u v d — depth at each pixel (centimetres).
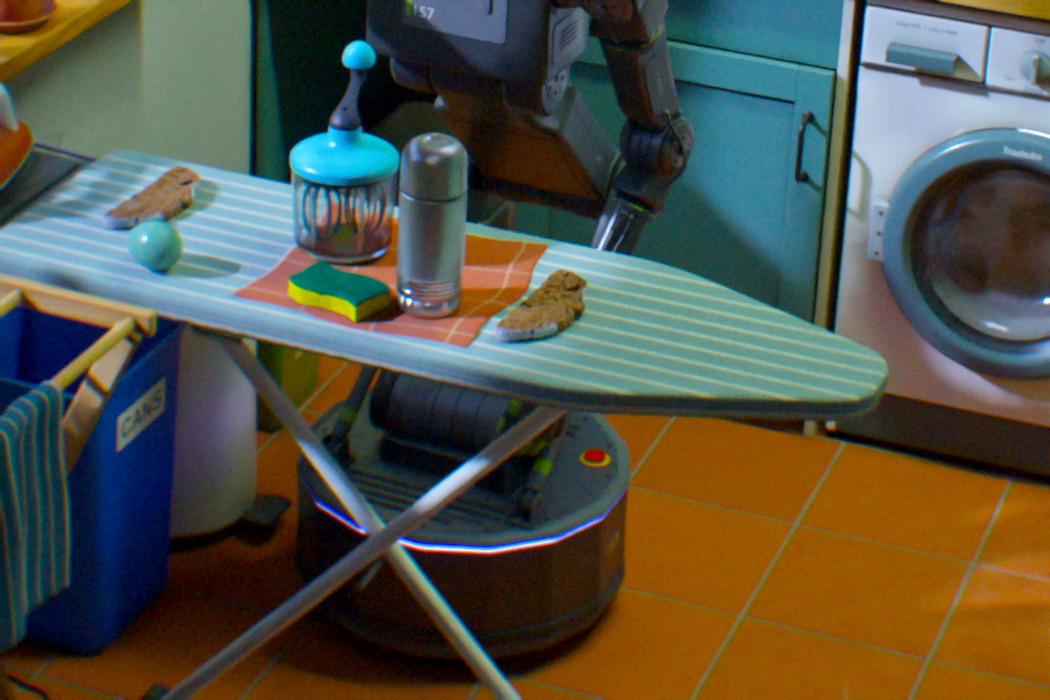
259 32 495.8
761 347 323.9
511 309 329.2
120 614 410.1
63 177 359.6
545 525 403.4
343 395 487.7
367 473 413.8
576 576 409.2
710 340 324.8
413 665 410.0
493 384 314.1
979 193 505.1
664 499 460.9
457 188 320.7
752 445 480.1
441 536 398.7
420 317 325.1
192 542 435.6
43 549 296.8
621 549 421.2
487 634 403.8
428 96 559.4
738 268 476.7
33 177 358.9
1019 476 475.0
